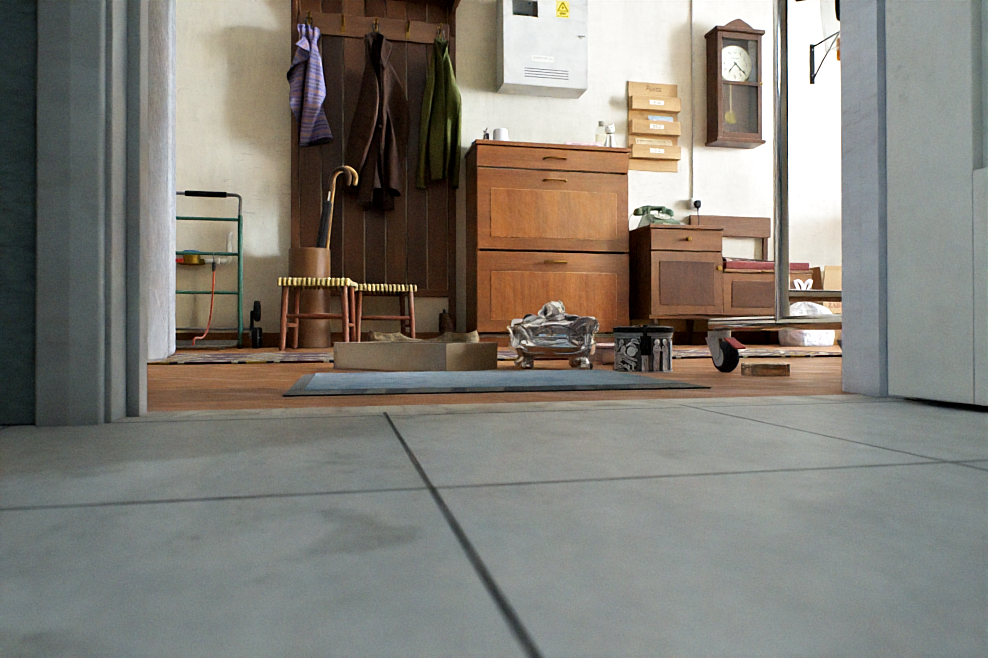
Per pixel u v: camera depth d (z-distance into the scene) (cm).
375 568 24.9
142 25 70.1
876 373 87.8
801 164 429.0
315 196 365.6
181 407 77.5
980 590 22.7
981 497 35.3
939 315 75.1
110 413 64.4
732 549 27.0
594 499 35.0
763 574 24.2
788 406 77.4
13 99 63.0
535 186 360.6
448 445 51.5
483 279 354.3
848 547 27.2
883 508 33.1
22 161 63.1
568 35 379.8
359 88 370.9
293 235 362.0
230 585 23.2
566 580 23.7
